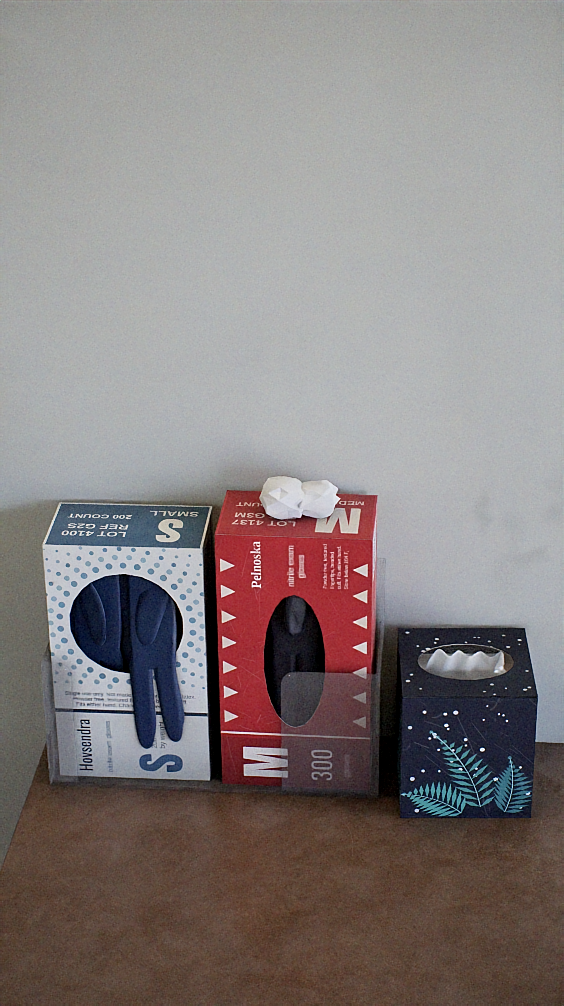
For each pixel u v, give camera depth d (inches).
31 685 69.88
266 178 60.35
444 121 59.03
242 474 65.20
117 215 61.34
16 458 65.67
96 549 62.91
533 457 63.97
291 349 62.94
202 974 57.92
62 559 63.18
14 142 60.53
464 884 61.70
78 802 65.97
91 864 62.84
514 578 66.13
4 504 66.53
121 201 61.11
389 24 57.82
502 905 60.72
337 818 64.98
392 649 67.86
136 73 59.17
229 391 63.82
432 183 59.96
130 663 64.85
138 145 60.22
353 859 62.94
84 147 60.40
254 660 64.21
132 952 58.86
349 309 62.12
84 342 63.47
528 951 58.72
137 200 61.05
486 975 57.75
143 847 63.64
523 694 62.81
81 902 61.07
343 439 64.27
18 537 67.09
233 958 58.56
